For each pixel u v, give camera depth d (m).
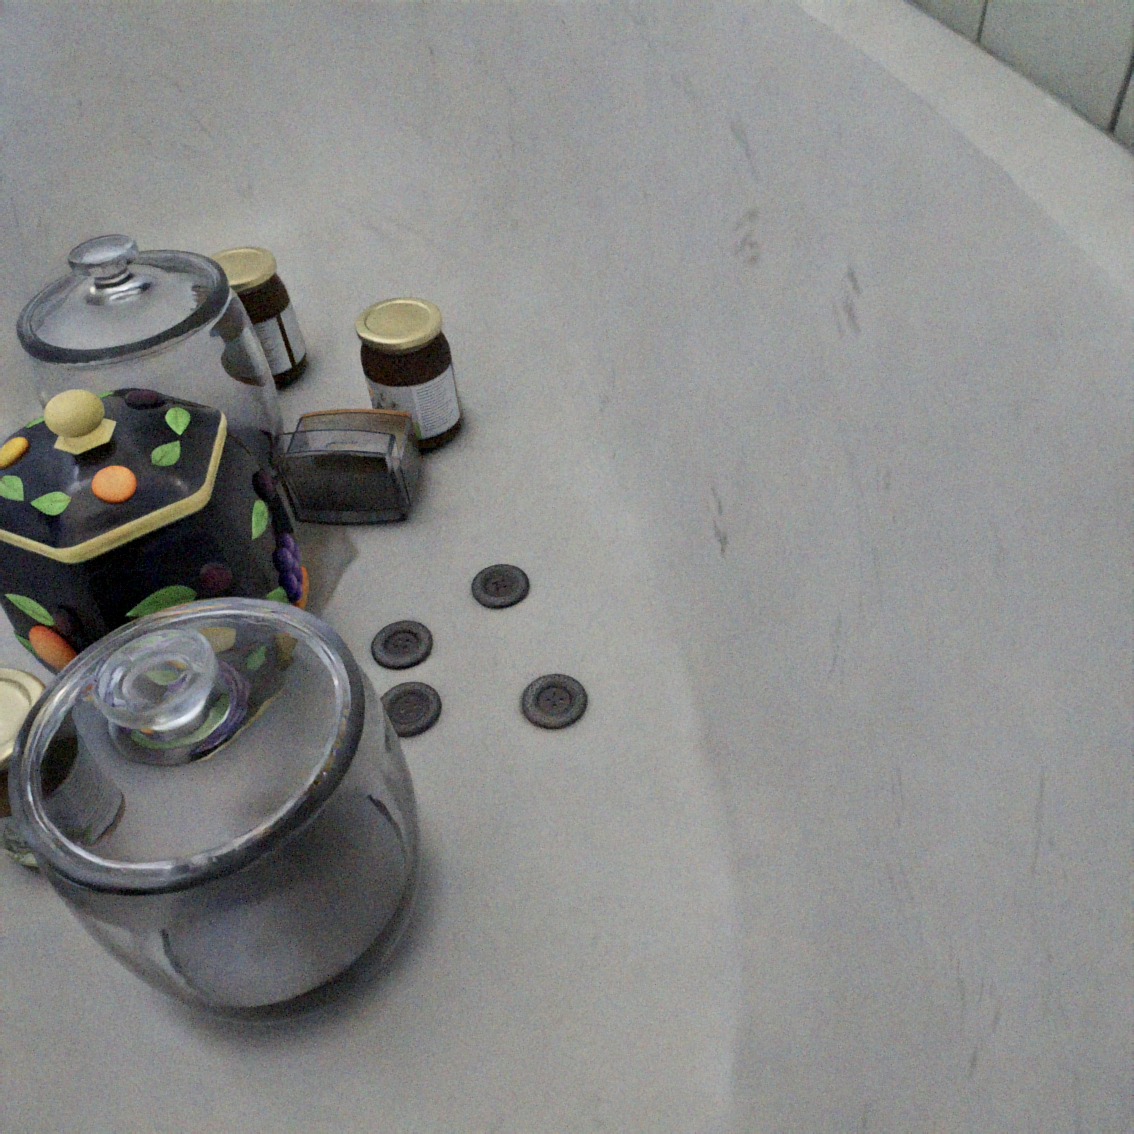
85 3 0.976
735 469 0.585
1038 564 0.283
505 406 0.891
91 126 1.024
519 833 0.577
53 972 0.528
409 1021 0.502
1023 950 0.281
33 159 0.967
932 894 0.351
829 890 0.450
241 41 1.062
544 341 0.951
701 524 0.646
